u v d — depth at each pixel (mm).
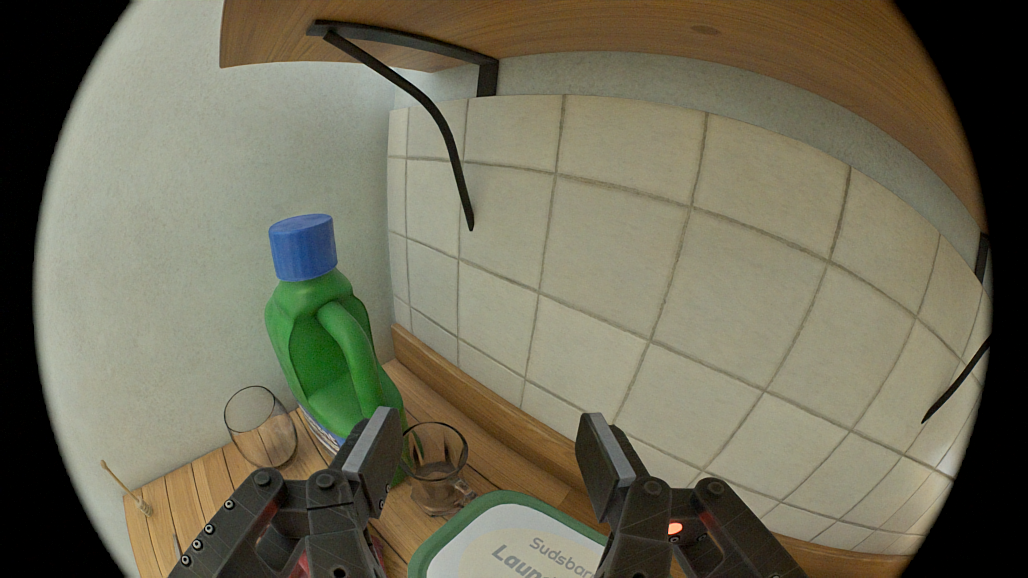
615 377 239
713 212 155
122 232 97
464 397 379
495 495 197
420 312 402
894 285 73
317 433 262
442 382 403
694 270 175
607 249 211
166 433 161
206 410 222
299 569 144
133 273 120
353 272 374
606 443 84
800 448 139
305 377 213
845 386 110
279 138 227
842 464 107
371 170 340
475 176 266
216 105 149
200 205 178
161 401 160
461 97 256
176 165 137
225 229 213
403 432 271
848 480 99
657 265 191
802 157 105
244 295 253
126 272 110
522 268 266
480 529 171
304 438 306
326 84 240
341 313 208
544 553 156
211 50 107
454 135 266
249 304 261
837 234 102
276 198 253
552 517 184
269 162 230
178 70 86
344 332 200
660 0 76
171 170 134
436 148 287
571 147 201
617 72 166
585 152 196
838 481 108
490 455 343
